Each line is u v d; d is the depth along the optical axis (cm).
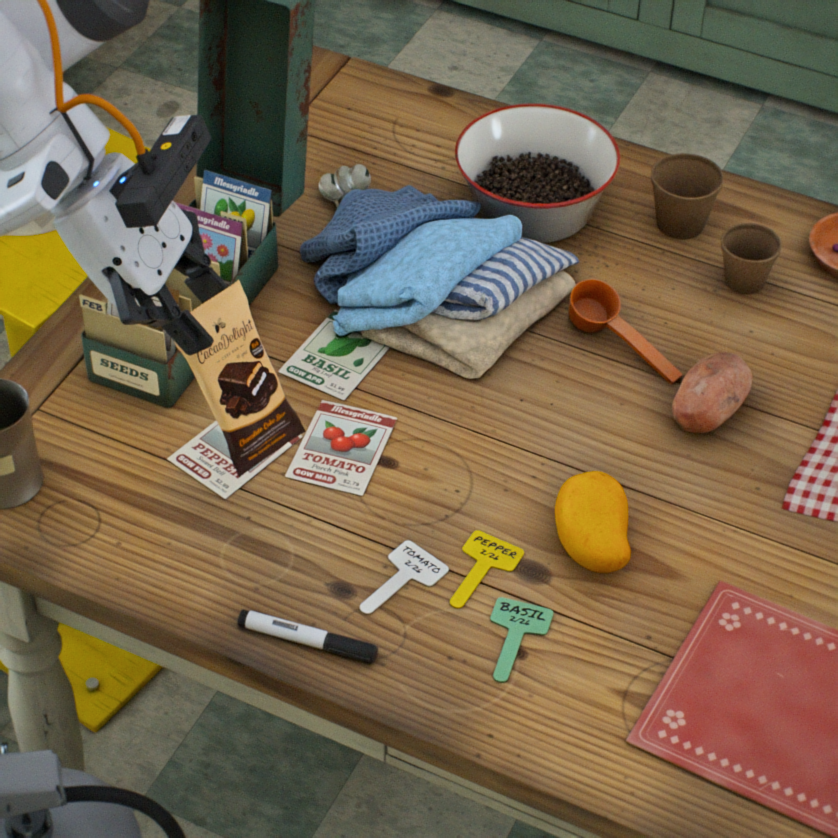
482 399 204.6
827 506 194.3
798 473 197.4
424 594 186.1
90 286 216.4
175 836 185.5
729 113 363.6
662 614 184.7
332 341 210.2
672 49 366.7
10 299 232.5
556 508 188.8
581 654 181.3
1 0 160.0
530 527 192.2
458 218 219.5
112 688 268.1
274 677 179.1
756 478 197.1
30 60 155.6
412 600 185.6
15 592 198.2
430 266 205.4
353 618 184.0
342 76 244.5
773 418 203.1
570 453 199.3
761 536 191.9
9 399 192.2
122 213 155.2
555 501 194.6
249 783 259.0
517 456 198.9
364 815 255.7
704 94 367.6
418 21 383.5
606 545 184.5
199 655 182.6
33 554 189.1
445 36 380.0
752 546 190.8
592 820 170.1
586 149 227.0
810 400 205.0
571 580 187.5
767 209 227.0
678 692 177.7
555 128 228.3
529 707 177.0
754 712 176.2
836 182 349.5
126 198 154.7
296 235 222.9
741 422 202.7
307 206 226.5
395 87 243.0
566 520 186.7
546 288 213.6
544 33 381.1
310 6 203.7
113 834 183.1
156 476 196.4
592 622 183.9
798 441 200.8
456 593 185.9
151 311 163.2
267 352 209.3
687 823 168.6
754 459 199.0
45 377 206.2
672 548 190.5
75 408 203.0
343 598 185.6
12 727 264.9
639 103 365.4
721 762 172.4
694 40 363.1
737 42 359.0
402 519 192.7
